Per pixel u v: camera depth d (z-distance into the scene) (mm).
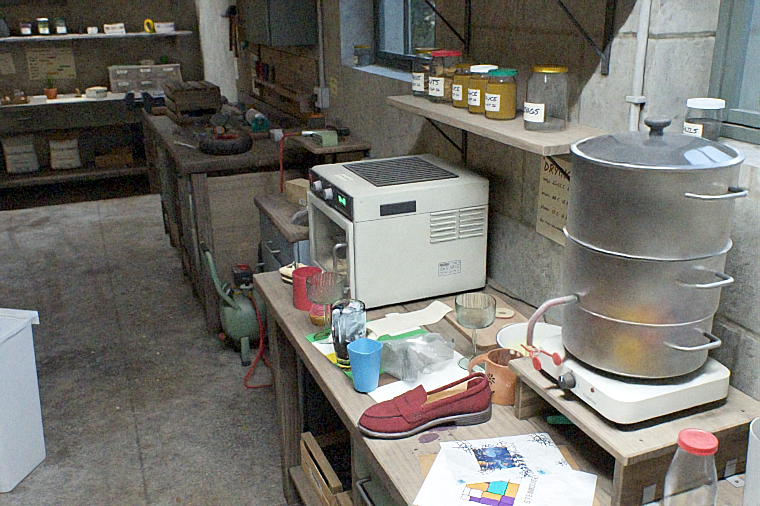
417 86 2104
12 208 5875
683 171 1042
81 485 2527
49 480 2557
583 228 1158
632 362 1166
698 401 1207
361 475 1522
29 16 5946
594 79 1615
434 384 1554
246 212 3564
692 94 1505
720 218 1094
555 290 1875
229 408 2981
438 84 1983
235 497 2453
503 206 2054
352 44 3116
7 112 5608
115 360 3391
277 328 2185
